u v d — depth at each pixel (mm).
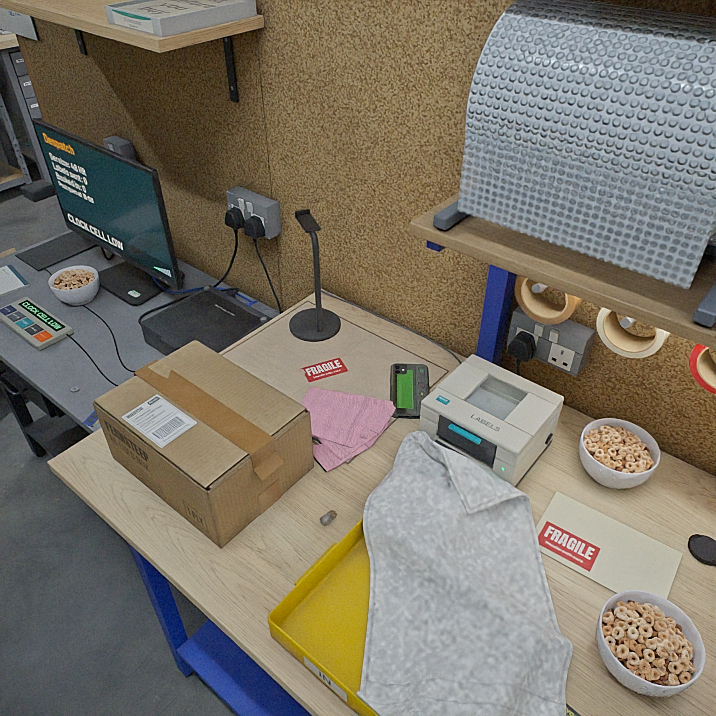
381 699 818
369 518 978
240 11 1227
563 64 670
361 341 1414
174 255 1604
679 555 992
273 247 1635
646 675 793
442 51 1056
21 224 3722
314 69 1252
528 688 811
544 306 1057
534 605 925
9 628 1829
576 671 858
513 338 1210
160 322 1607
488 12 974
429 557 925
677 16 649
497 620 856
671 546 1008
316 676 840
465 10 996
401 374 1309
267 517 1049
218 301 1680
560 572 972
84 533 2075
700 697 833
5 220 3760
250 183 1564
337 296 1555
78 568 1977
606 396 1189
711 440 1093
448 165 1160
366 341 1414
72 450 1164
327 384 1303
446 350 1391
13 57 3587
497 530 1026
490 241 843
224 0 1251
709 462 1118
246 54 1353
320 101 1283
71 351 1624
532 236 853
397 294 1420
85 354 1615
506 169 752
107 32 1195
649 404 1137
